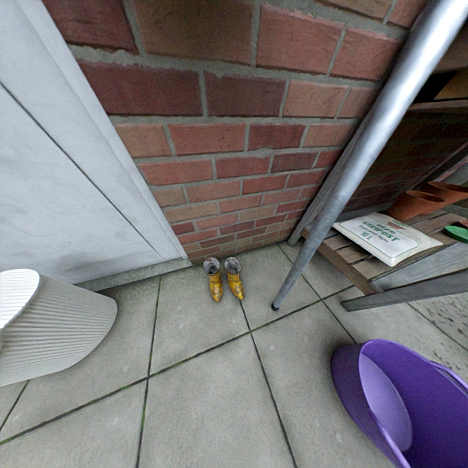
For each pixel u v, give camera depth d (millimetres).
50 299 350
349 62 281
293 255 801
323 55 259
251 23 205
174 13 179
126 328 518
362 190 724
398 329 517
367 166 161
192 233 534
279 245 866
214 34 201
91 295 485
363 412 299
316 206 587
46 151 283
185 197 399
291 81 273
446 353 464
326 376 421
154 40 189
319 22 226
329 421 358
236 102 270
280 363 444
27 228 385
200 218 485
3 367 284
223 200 456
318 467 311
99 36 174
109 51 184
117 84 207
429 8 98
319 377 420
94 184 362
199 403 381
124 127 245
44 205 356
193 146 304
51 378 417
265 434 343
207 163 344
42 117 252
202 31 196
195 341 488
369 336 500
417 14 258
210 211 475
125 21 172
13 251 423
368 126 144
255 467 310
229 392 396
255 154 368
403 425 352
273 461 316
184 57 208
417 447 322
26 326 300
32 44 200
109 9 164
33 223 380
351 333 507
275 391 398
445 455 292
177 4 175
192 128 279
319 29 232
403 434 342
